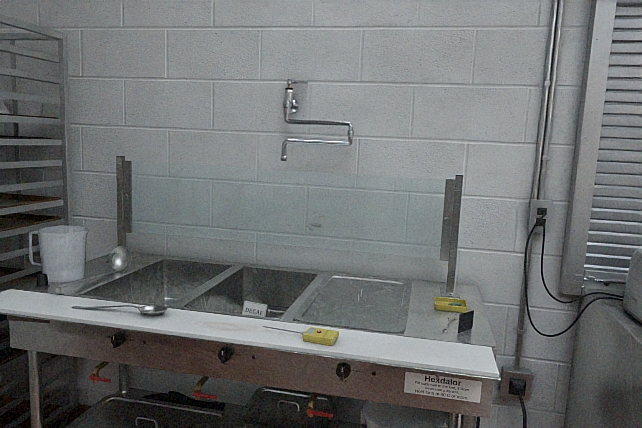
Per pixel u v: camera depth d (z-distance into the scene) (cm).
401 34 181.7
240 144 200.1
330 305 156.9
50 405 235.8
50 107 215.8
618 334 143.1
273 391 203.6
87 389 231.3
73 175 217.9
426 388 134.8
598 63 164.7
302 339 128.8
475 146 181.5
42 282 163.3
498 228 183.7
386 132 187.5
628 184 169.1
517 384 182.2
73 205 219.9
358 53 185.8
